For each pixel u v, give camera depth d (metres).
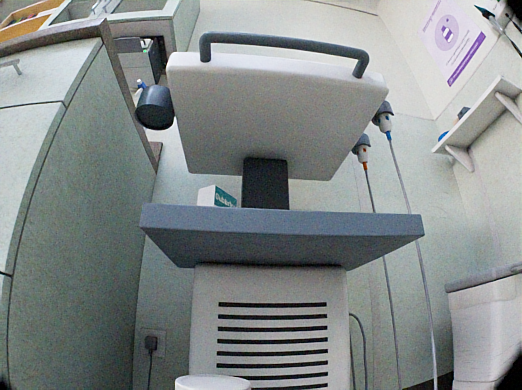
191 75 0.472
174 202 0.920
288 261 0.478
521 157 0.683
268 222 0.336
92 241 0.494
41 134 0.330
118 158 0.614
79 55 0.413
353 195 0.993
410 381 0.689
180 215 0.330
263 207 0.654
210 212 0.335
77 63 0.402
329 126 0.597
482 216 0.898
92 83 0.446
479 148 0.926
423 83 1.322
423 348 0.744
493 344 0.464
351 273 0.859
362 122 0.578
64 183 0.390
